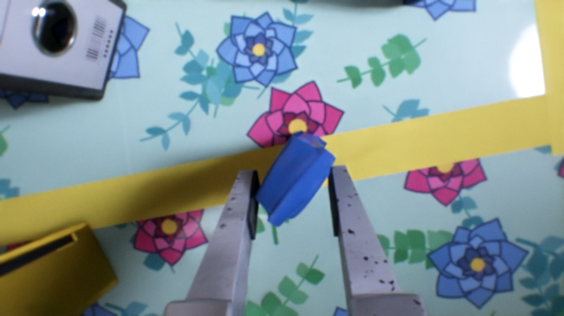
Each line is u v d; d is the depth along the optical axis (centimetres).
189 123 25.4
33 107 26.0
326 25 24.1
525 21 23.2
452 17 23.5
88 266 24.8
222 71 24.9
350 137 24.7
